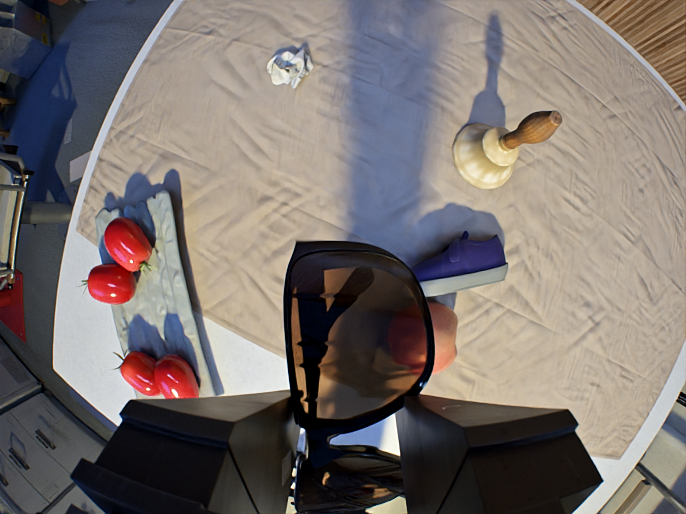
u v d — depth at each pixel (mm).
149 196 369
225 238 370
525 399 376
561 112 345
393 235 365
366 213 364
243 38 350
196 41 351
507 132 297
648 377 370
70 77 1180
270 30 348
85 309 387
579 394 374
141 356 345
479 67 345
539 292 365
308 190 363
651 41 279
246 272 373
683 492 343
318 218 366
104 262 355
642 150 342
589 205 354
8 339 1335
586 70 337
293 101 356
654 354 366
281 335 377
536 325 368
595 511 398
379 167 359
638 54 326
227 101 357
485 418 56
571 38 333
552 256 361
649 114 335
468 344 372
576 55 335
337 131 357
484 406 72
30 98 1194
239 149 362
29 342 1321
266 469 67
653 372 369
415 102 352
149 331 376
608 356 369
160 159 365
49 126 1206
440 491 56
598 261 359
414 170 358
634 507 447
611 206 352
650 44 286
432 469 65
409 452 94
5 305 1241
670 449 498
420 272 319
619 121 341
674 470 432
